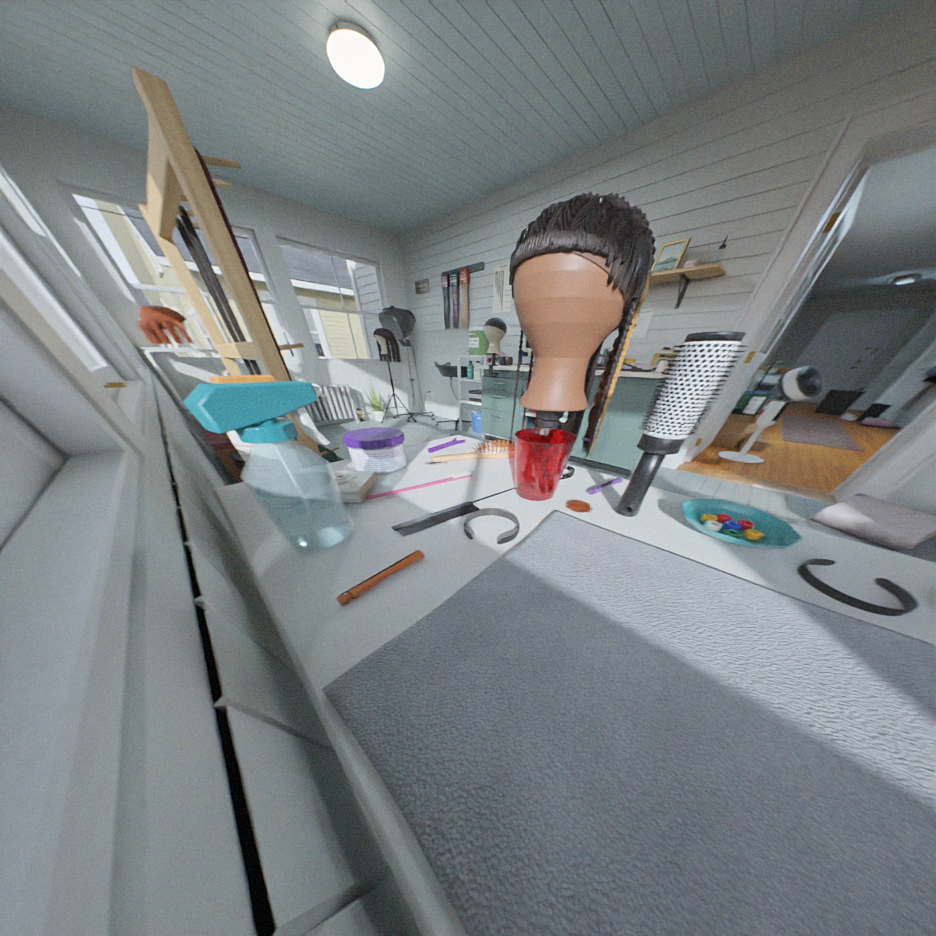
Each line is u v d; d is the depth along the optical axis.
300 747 0.157
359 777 0.132
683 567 0.266
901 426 3.761
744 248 1.442
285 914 0.075
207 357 2.386
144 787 0.068
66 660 0.080
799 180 1.249
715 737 0.146
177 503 0.275
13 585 0.105
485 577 0.249
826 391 5.805
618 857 0.110
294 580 0.246
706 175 1.416
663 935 0.096
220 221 0.348
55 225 1.661
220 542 0.322
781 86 1.177
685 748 0.142
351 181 2.010
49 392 0.212
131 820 0.063
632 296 0.338
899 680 0.174
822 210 1.235
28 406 0.209
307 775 0.142
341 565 0.265
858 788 0.130
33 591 0.103
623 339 0.369
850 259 3.297
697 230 1.524
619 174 1.618
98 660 0.084
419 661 0.179
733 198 1.391
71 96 1.380
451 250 2.581
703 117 1.340
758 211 1.360
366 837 0.161
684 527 0.337
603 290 0.318
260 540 0.298
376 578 0.240
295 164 1.842
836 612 0.221
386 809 0.123
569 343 0.375
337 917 0.094
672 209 1.545
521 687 0.167
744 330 1.563
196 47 1.146
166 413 0.813
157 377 2.216
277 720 0.151
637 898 0.102
